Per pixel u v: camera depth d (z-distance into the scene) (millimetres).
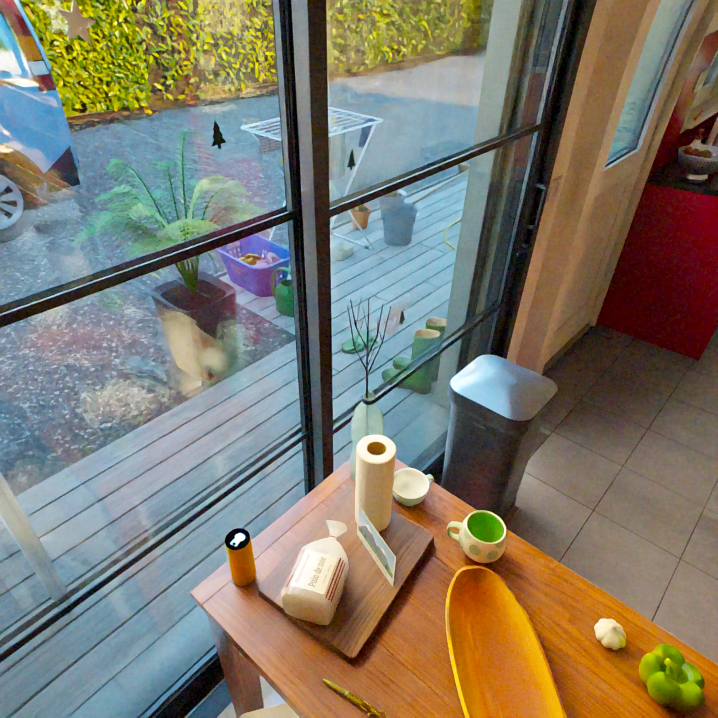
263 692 1701
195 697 1685
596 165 1942
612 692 1009
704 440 2618
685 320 3076
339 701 985
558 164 1936
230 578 1172
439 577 1180
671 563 2086
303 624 1072
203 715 1647
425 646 1064
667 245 2964
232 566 1114
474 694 980
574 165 1986
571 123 1871
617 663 1048
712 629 1896
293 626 1091
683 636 1871
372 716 967
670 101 2648
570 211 2070
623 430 2663
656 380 2982
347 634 1055
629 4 1693
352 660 1028
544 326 2367
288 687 1002
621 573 2047
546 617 1115
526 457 2019
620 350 3206
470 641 1057
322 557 1082
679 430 2670
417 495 1345
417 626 1095
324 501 1336
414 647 1062
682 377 3009
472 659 1032
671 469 2466
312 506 1324
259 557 1212
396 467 1429
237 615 1108
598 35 1740
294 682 1009
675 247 2942
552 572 1196
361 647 1036
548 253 2203
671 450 2561
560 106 1740
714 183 2792
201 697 1685
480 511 1211
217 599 1134
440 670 1029
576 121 1896
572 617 1116
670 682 957
